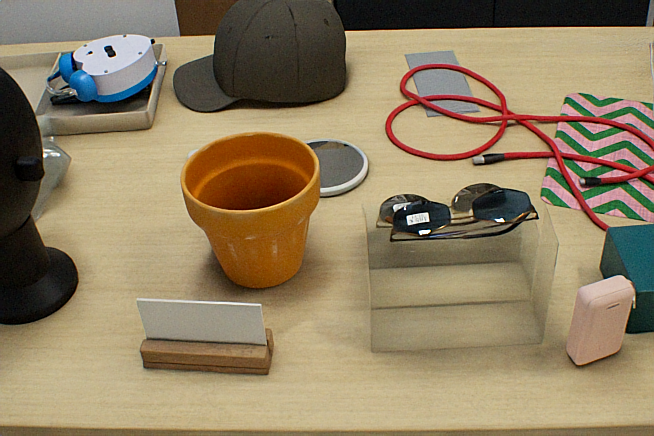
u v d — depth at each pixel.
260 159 0.957
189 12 1.523
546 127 1.151
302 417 0.800
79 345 0.884
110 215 1.050
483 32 1.367
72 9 1.471
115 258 0.988
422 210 0.786
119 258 0.987
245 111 1.218
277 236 0.875
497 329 0.874
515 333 0.868
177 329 0.842
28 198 0.843
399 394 0.816
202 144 1.159
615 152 1.097
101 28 1.489
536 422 0.781
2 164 0.789
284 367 0.849
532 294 0.910
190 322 0.834
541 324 0.875
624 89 1.217
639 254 0.861
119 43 1.247
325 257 0.972
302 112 1.208
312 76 1.191
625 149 1.101
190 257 0.983
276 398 0.819
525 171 1.077
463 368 0.836
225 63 1.195
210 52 1.359
